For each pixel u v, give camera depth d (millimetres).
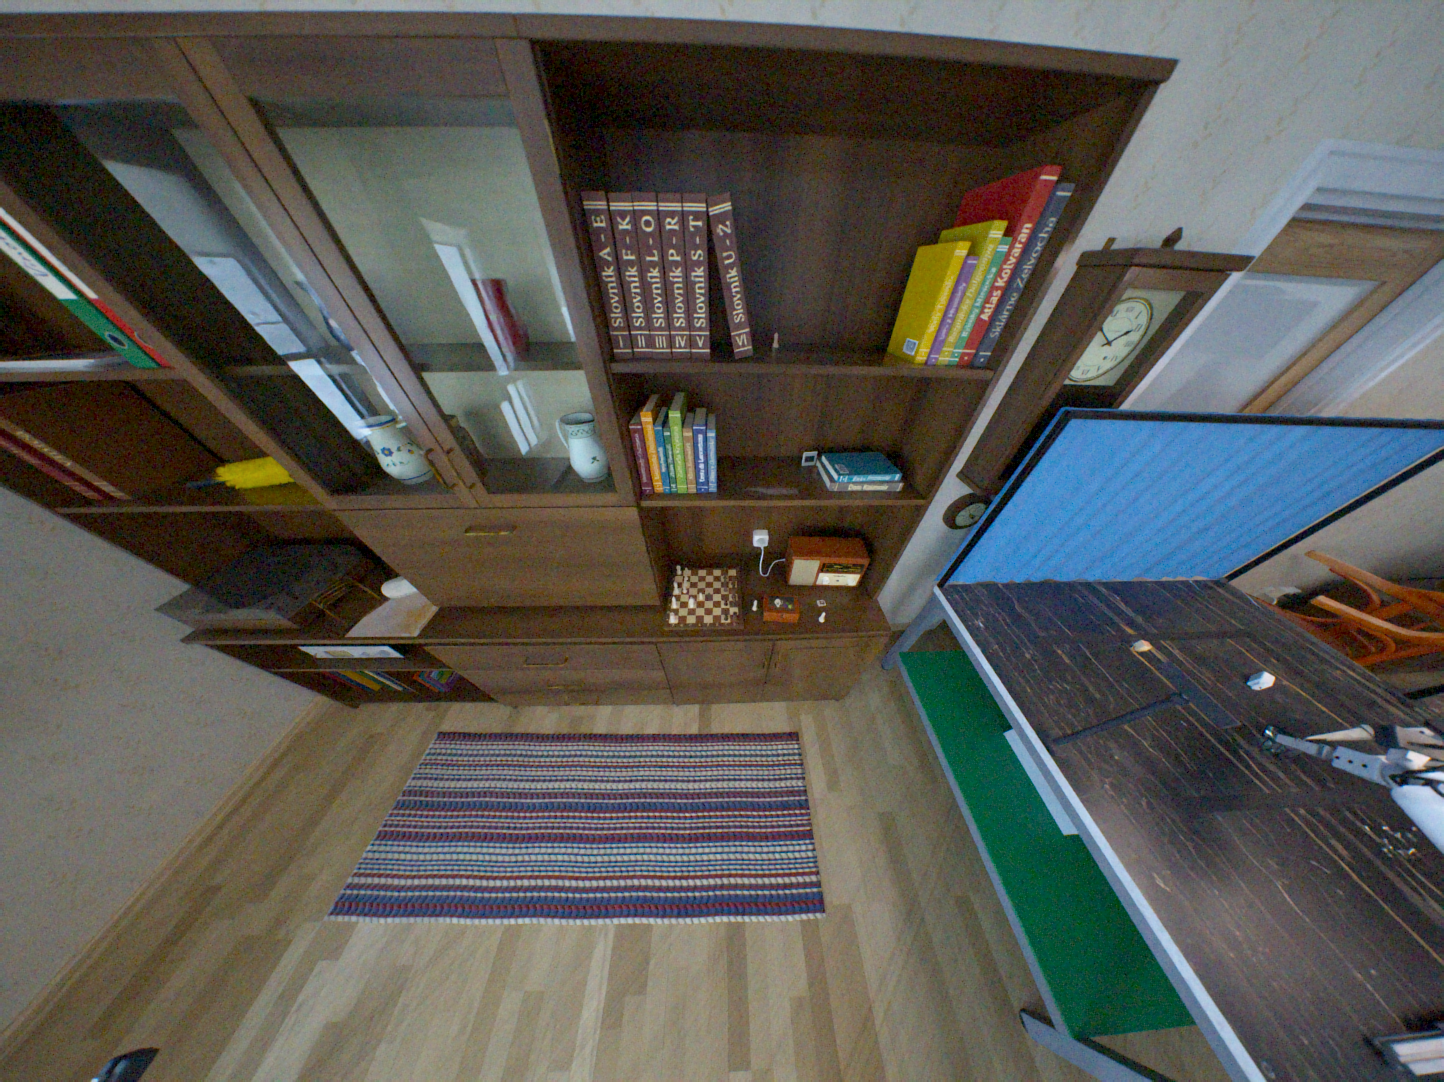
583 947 995
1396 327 880
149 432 865
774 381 917
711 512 1254
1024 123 510
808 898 1088
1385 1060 475
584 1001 915
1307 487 1007
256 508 828
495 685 1313
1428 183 639
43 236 437
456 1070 820
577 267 499
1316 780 775
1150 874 649
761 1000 923
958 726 1330
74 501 826
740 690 1413
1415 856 662
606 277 554
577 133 471
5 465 744
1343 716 898
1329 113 581
